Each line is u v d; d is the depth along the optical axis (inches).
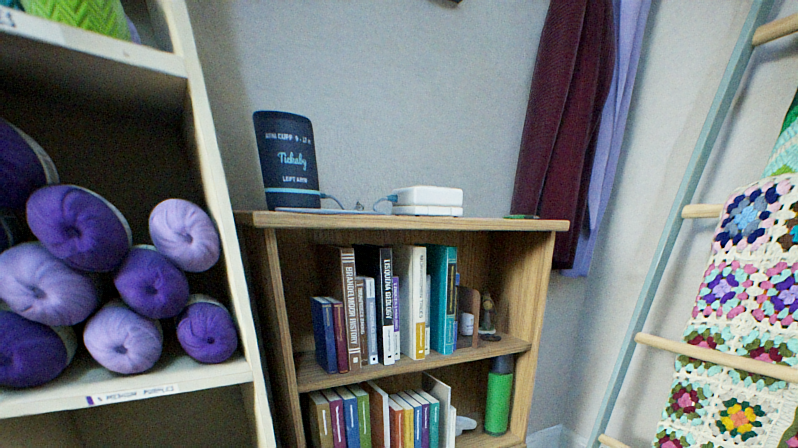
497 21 38.56
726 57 41.39
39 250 19.84
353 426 36.16
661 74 46.23
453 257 35.43
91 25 18.01
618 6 41.90
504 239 44.20
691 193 40.46
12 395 20.61
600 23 38.00
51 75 20.54
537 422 66.63
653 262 42.54
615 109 44.07
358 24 32.96
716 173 43.53
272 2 29.92
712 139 38.86
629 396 57.66
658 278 43.29
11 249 19.54
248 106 31.20
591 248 53.69
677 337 50.17
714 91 42.55
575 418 67.31
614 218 53.91
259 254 28.95
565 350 63.13
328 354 32.90
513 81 41.55
